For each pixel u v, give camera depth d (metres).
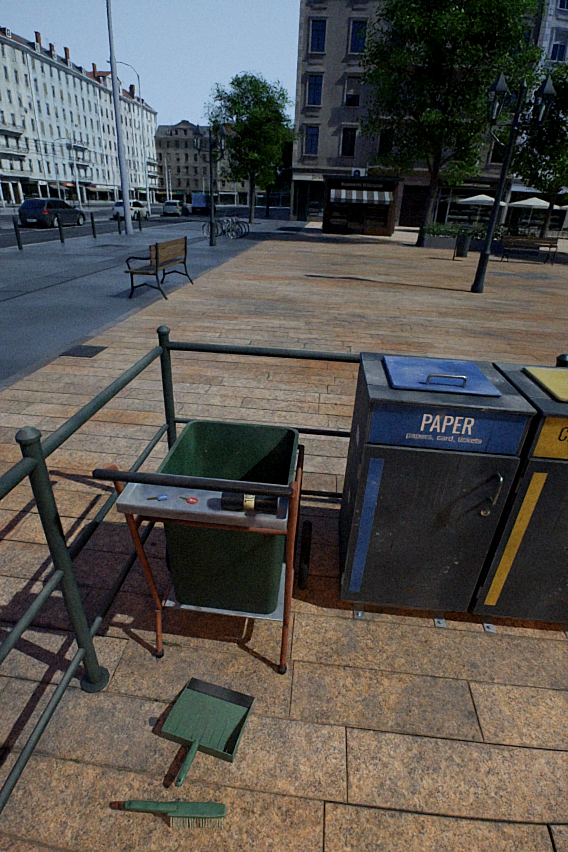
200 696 1.483
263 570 1.466
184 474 1.651
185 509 1.148
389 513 1.560
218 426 1.718
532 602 1.688
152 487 1.228
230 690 1.510
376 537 1.616
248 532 1.389
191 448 1.725
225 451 1.765
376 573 1.700
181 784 1.207
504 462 1.417
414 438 1.429
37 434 1.048
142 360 1.709
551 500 1.465
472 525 1.547
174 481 0.995
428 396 1.399
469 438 1.408
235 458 1.774
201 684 1.522
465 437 1.408
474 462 1.429
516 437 1.389
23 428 1.040
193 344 1.928
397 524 1.579
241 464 1.784
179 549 1.461
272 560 1.441
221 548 1.437
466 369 1.604
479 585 1.705
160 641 1.591
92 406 1.334
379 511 1.560
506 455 1.486
